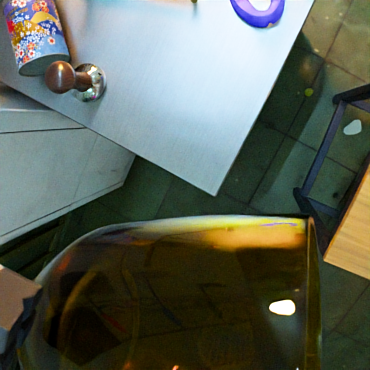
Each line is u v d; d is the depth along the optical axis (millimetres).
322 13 975
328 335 1169
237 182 1162
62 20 450
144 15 416
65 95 470
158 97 432
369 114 994
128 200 1294
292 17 367
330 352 1176
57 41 404
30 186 651
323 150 938
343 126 1027
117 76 442
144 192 1268
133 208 1294
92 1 432
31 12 383
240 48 392
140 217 1293
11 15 385
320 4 971
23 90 490
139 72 433
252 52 389
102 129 463
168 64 420
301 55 1023
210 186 435
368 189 509
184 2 399
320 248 596
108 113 456
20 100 565
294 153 1090
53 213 817
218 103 412
